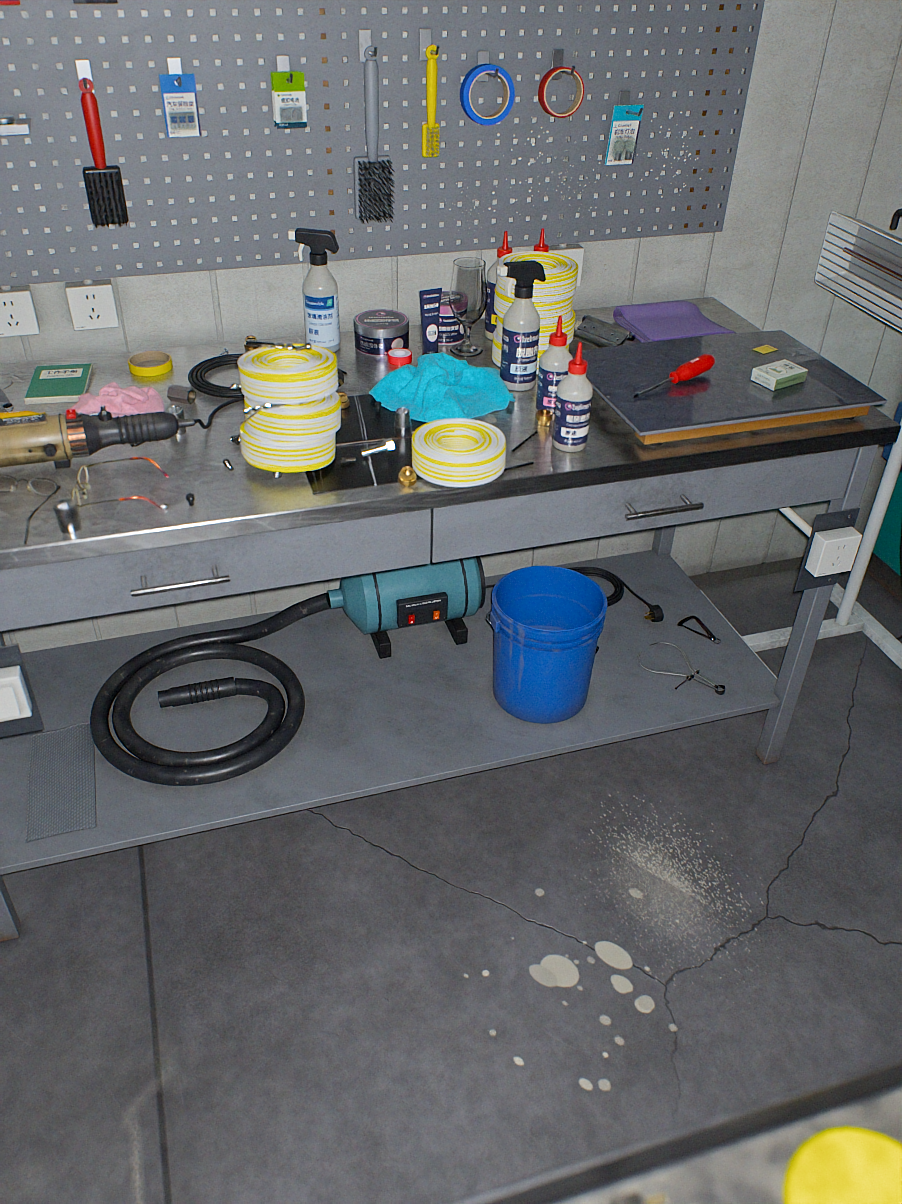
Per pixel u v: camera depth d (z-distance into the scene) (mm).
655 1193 793
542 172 2020
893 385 2707
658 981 1892
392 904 2018
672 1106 1701
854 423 1818
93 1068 1732
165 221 1859
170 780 1975
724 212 2195
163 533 1487
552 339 1723
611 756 2369
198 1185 1583
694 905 2033
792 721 2481
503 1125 1669
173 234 1876
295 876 2069
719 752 2388
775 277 2390
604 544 2730
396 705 2203
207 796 1977
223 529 1514
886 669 2652
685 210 2164
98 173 1734
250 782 2010
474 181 1989
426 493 1587
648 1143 777
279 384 1513
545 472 1645
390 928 1973
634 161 2064
